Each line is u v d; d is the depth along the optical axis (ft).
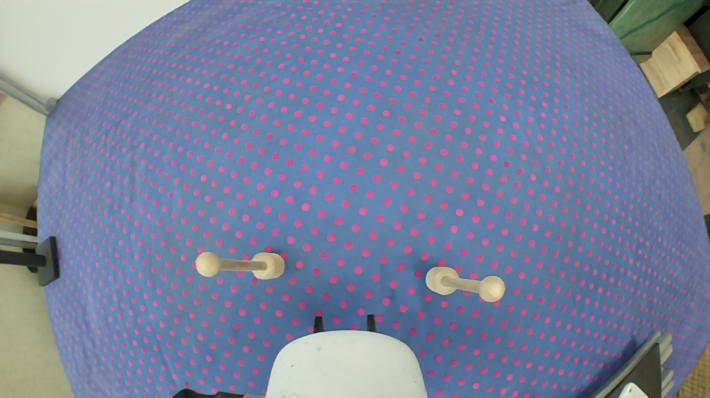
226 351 0.681
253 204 0.773
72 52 0.780
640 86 0.881
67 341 0.650
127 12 0.833
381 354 0.369
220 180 0.790
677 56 2.839
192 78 0.879
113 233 0.756
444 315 0.703
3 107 0.869
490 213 0.760
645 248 0.718
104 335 0.672
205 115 0.841
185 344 0.682
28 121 1.170
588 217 0.751
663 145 0.812
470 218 0.758
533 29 0.922
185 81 0.878
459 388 0.654
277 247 0.747
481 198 0.769
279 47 0.894
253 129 0.824
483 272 0.725
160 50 0.928
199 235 0.755
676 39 2.679
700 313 0.625
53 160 0.835
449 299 0.712
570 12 0.969
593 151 0.801
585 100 0.848
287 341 0.691
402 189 0.777
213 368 0.668
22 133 1.195
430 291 0.718
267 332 0.696
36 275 1.850
